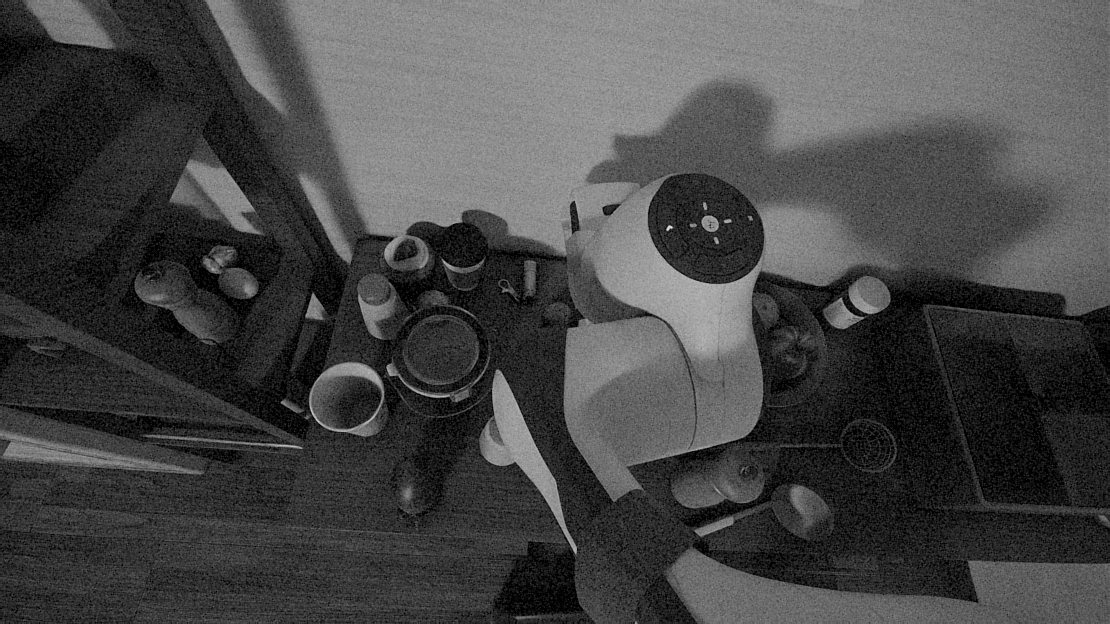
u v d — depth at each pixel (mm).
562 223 526
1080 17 393
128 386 651
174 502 1283
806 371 695
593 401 266
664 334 297
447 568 1311
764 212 655
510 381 283
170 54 416
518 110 517
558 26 428
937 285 811
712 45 437
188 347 466
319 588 1250
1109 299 825
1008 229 661
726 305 268
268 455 1273
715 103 495
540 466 255
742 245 263
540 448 252
